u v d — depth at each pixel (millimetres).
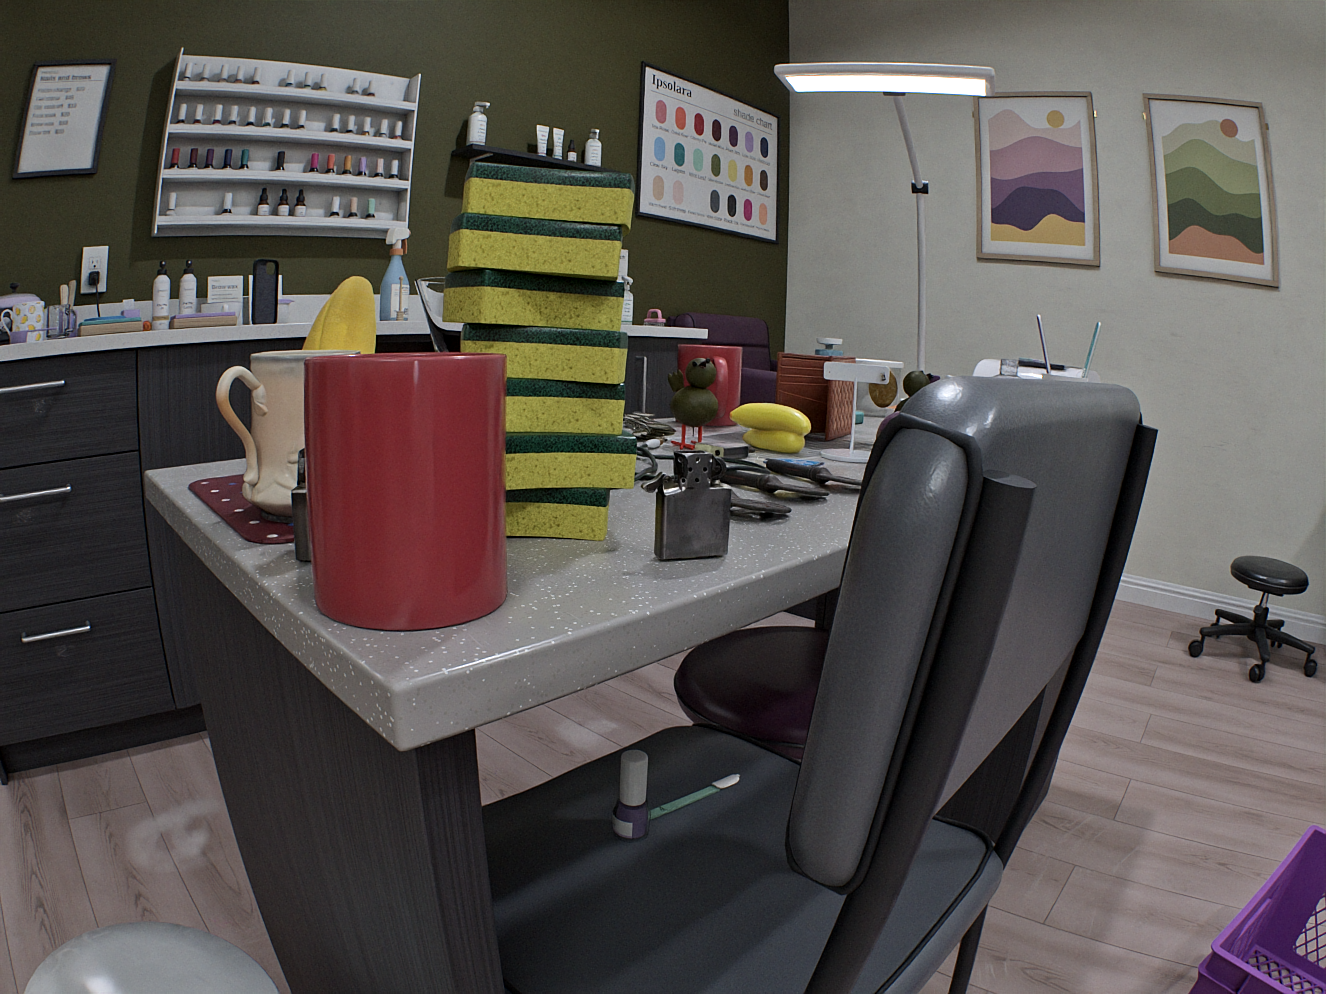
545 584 331
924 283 1407
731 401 954
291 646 290
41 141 1243
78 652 1190
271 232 1819
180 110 1496
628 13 2572
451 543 270
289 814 425
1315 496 2005
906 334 3183
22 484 1069
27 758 1136
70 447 1143
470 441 269
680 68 2826
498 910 501
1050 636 394
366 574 262
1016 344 2841
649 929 498
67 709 1170
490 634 271
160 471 554
